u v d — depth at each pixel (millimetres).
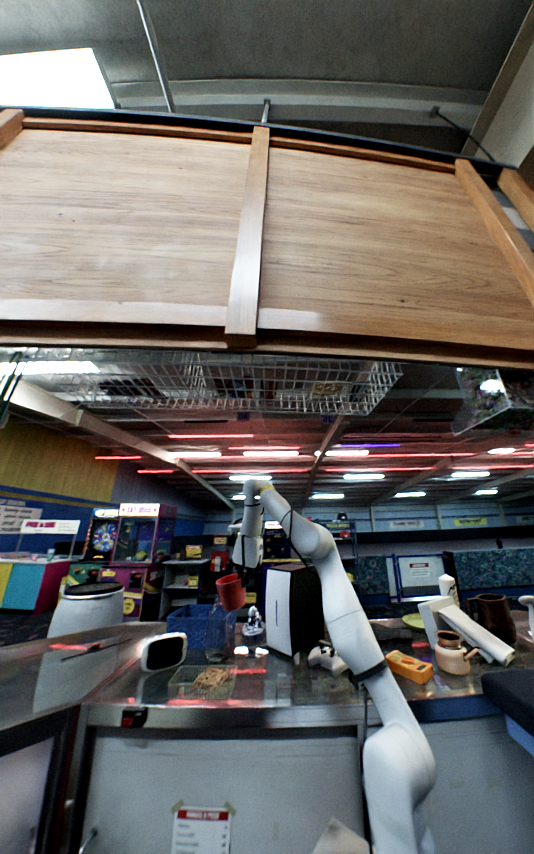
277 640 904
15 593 3746
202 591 4004
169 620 969
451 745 592
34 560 4024
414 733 375
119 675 742
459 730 603
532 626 804
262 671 2340
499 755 582
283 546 4350
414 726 383
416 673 701
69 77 1216
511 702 497
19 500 6824
